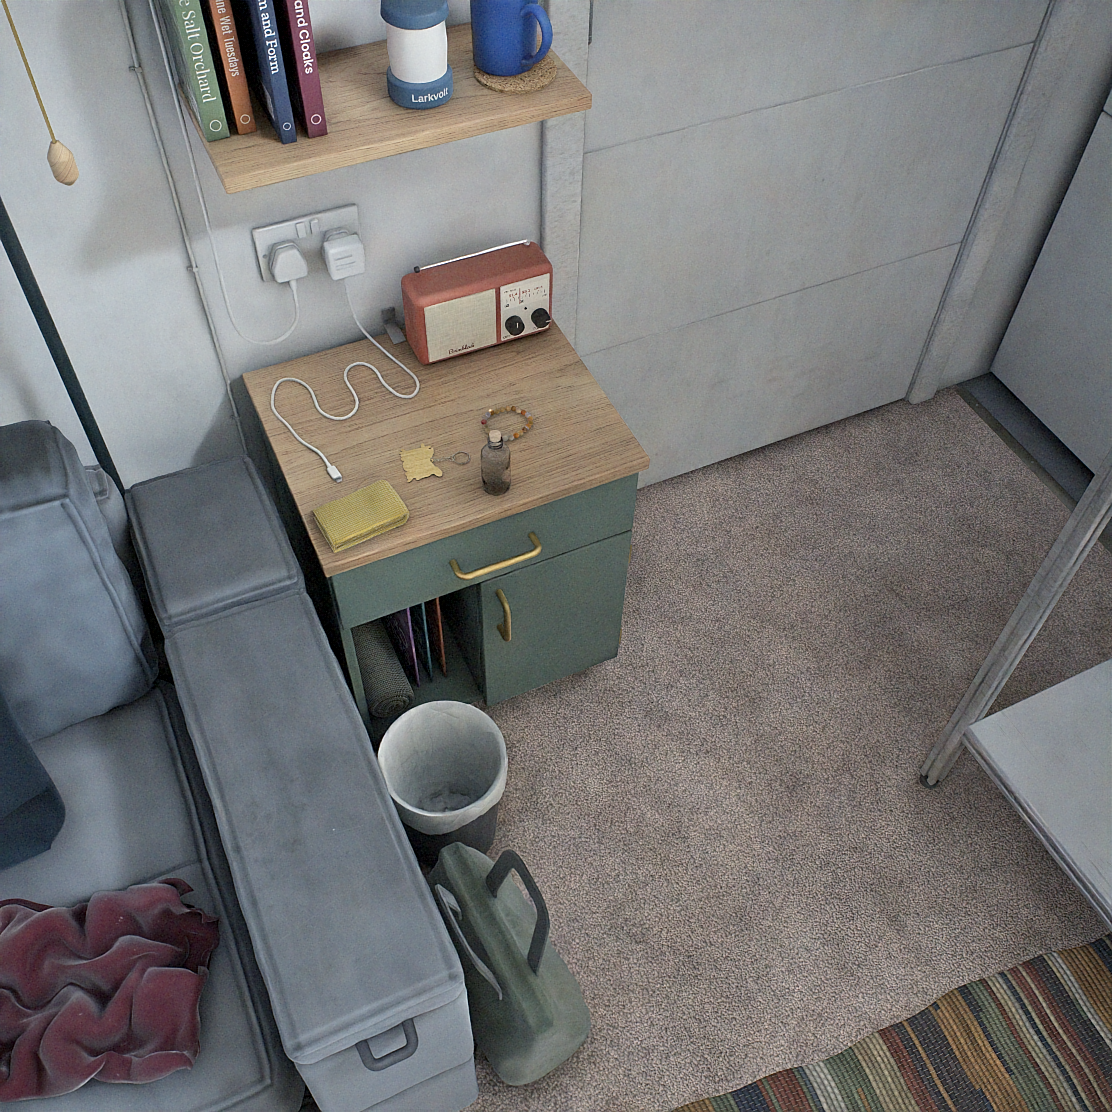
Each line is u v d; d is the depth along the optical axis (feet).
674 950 5.792
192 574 4.761
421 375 5.446
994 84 6.281
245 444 5.833
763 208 6.220
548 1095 5.357
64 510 4.120
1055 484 7.819
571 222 5.621
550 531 5.291
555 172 5.354
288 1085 4.159
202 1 3.880
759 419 7.695
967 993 5.679
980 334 8.085
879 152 6.287
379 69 4.423
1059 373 7.727
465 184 5.257
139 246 4.782
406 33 4.035
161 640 5.234
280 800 4.143
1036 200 7.211
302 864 3.991
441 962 3.789
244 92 4.011
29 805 4.455
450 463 5.096
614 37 5.030
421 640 6.097
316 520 4.866
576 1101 5.344
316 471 5.051
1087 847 5.387
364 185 5.031
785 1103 5.348
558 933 5.834
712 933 5.850
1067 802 5.530
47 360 4.996
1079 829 5.443
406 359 5.513
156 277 4.925
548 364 5.511
